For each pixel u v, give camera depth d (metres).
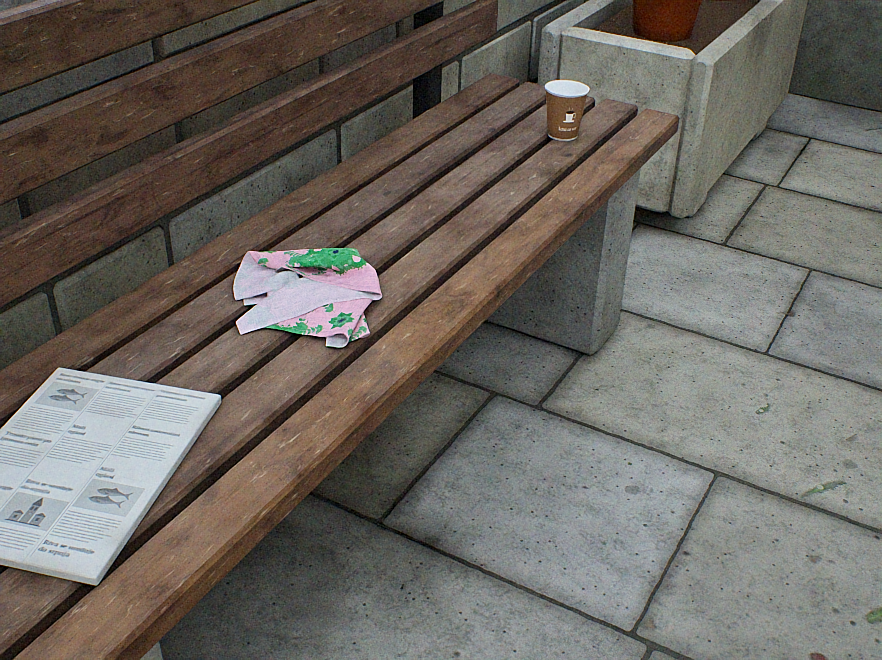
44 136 1.146
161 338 1.271
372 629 1.442
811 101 3.285
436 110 1.942
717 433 1.834
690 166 2.330
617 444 1.801
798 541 1.609
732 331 2.119
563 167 1.739
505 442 1.798
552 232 1.536
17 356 1.381
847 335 2.118
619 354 2.037
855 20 3.125
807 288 2.276
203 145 1.390
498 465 1.746
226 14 1.549
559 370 1.986
